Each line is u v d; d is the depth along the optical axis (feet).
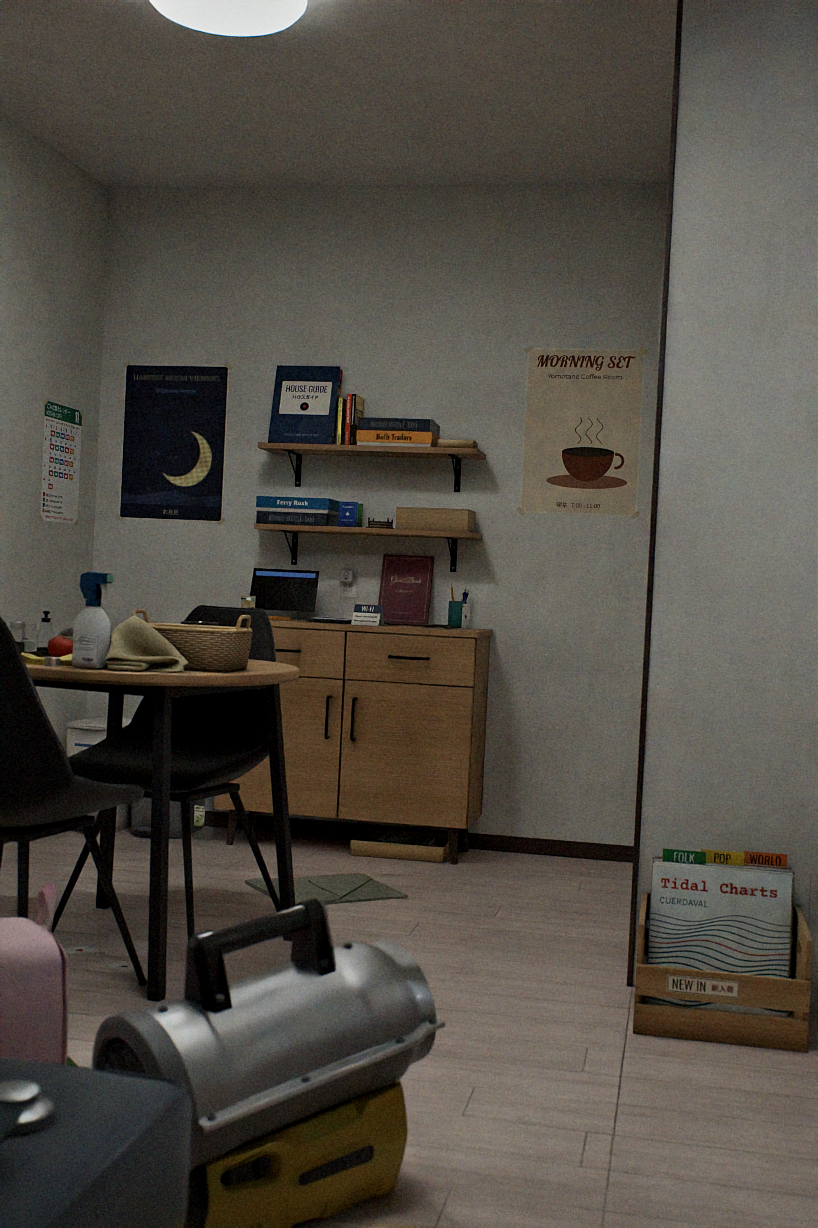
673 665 10.592
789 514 10.411
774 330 10.418
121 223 16.808
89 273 16.413
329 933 6.678
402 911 12.775
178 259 16.670
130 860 14.460
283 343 16.423
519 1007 9.995
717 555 10.518
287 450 15.850
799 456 10.392
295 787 15.236
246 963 10.797
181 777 10.779
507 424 15.908
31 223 14.927
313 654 15.179
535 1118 7.899
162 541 16.749
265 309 16.462
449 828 15.080
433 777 14.931
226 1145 6.077
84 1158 4.094
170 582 16.734
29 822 9.146
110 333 16.851
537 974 10.883
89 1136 4.237
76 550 16.453
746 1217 6.757
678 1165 7.339
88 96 13.609
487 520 15.966
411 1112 7.899
